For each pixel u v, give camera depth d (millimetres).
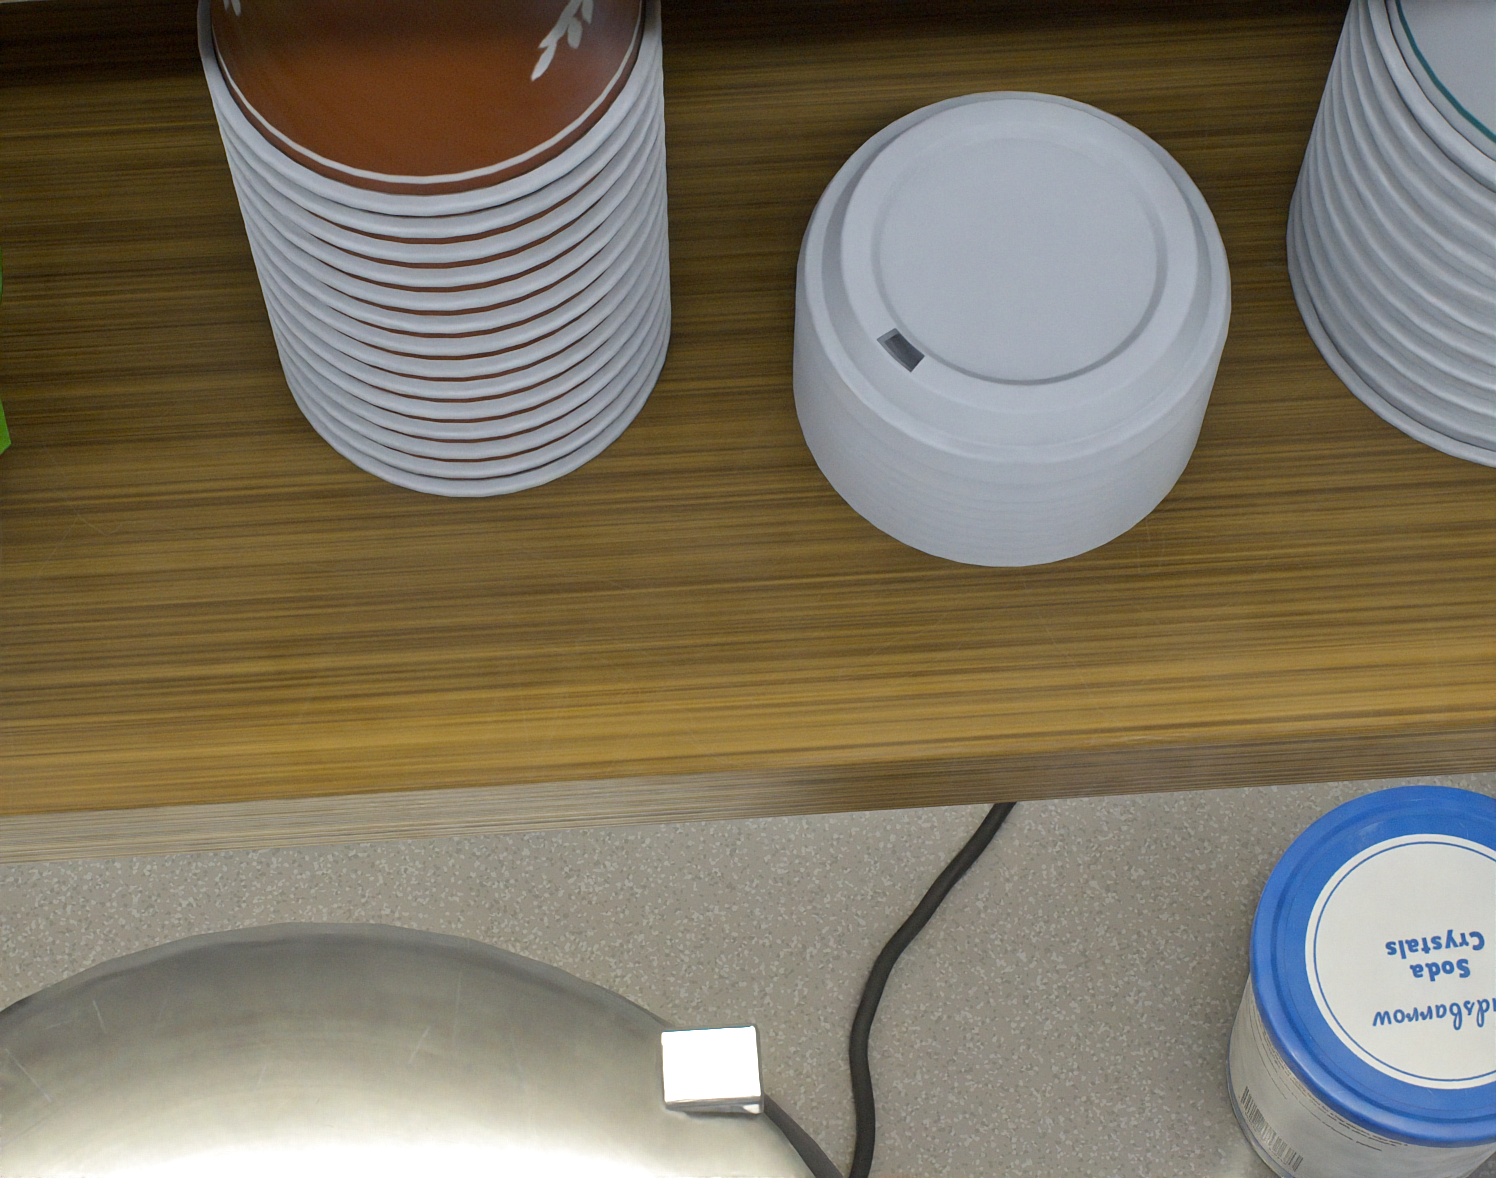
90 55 706
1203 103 701
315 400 654
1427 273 626
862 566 660
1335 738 650
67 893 1139
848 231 631
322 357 629
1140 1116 1108
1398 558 660
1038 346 624
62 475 668
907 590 658
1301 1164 1069
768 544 662
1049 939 1132
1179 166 645
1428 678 650
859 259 629
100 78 704
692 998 1124
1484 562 660
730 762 644
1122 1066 1115
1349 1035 988
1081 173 638
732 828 1148
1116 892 1139
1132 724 647
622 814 663
